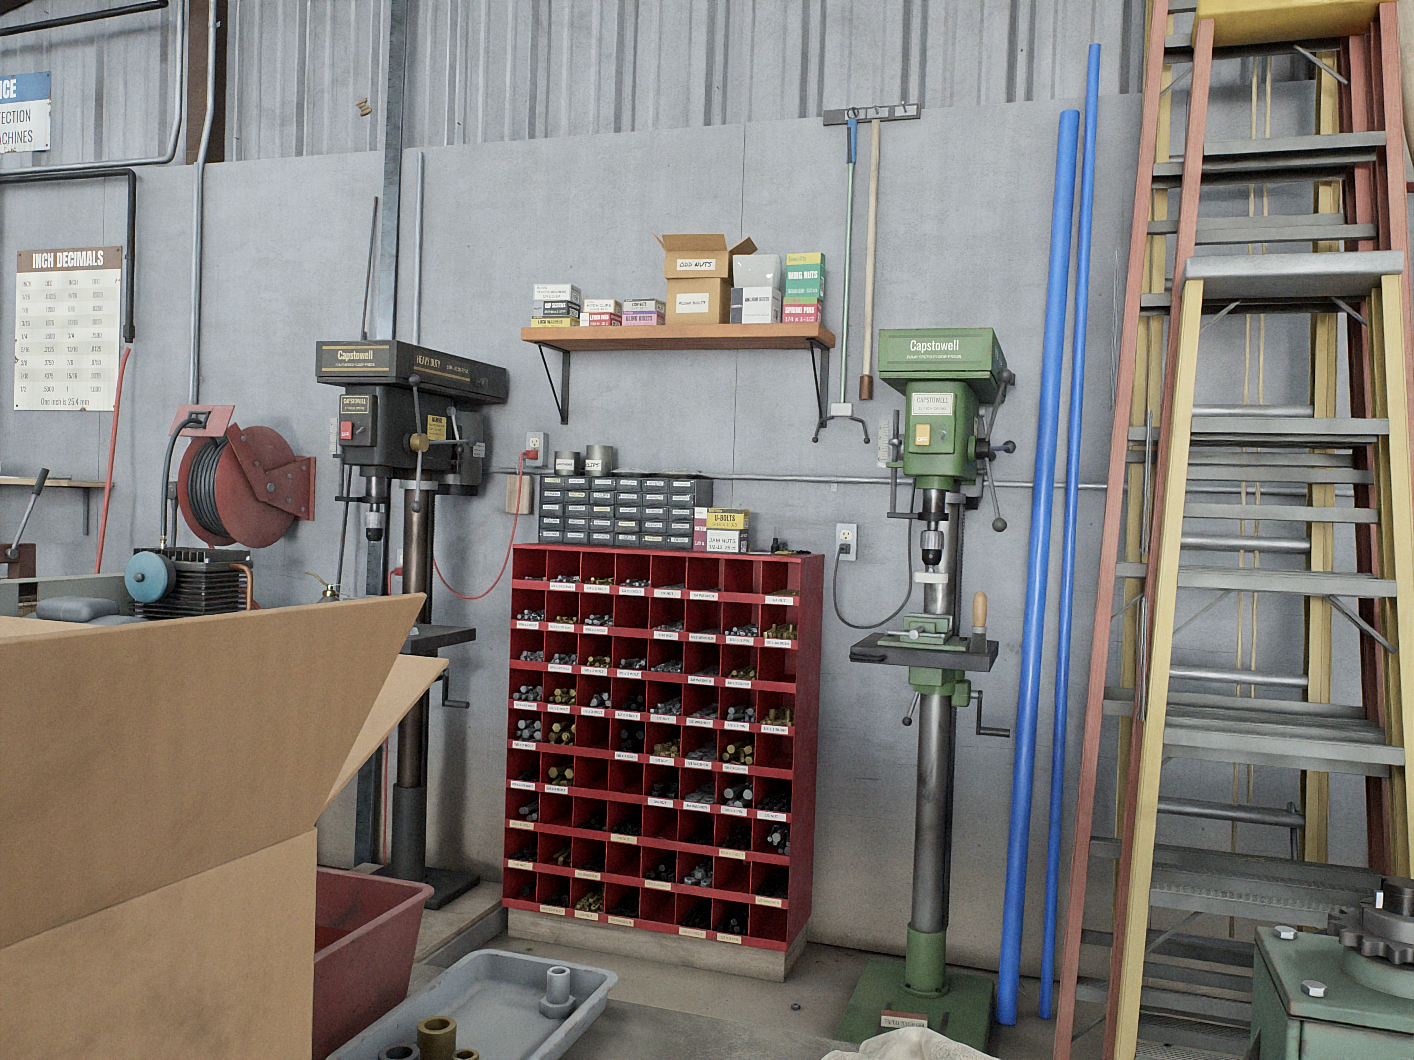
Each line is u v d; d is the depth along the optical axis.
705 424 3.371
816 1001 2.921
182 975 0.571
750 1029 1.061
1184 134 2.950
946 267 3.145
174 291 3.979
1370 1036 0.662
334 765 0.640
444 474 3.427
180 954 0.569
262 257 3.861
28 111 4.305
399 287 3.694
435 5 3.754
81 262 4.101
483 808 3.622
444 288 3.642
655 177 3.411
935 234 3.153
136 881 0.536
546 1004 1.064
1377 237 2.364
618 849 3.247
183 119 4.080
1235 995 2.938
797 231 3.276
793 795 3.000
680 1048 1.020
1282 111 2.878
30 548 3.826
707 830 3.242
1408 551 2.055
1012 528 3.098
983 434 2.992
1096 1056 2.676
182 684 0.487
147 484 4.028
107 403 4.072
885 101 3.291
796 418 3.284
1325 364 2.499
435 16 3.754
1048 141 3.056
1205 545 2.553
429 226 3.656
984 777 3.130
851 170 3.165
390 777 3.728
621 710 3.139
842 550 3.141
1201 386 2.945
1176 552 2.175
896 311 3.190
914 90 3.294
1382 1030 0.661
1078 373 2.950
